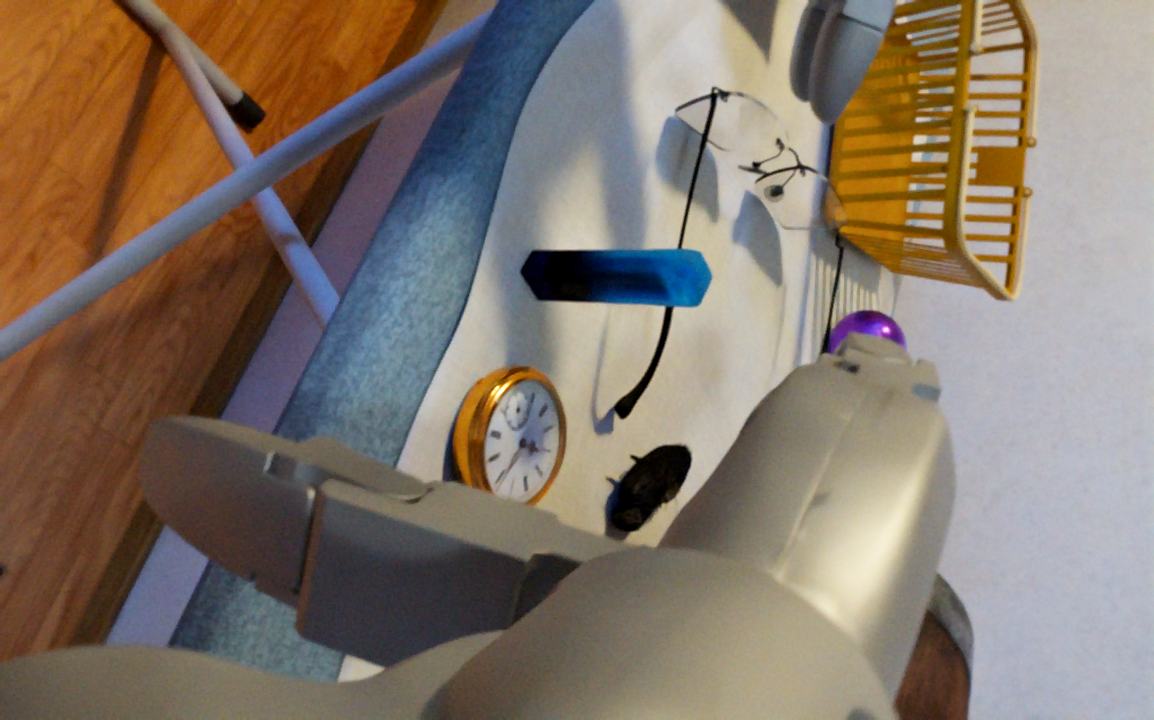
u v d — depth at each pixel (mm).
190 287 1234
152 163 1180
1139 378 697
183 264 1224
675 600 113
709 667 100
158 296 1199
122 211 1154
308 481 170
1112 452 680
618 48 382
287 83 1328
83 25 1096
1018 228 585
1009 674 641
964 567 693
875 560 141
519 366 334
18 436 1070
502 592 156
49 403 1097
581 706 90
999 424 734
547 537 164
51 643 1110
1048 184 818
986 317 785
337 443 181
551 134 354
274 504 170
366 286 312
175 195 1208
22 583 1081
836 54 296
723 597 116
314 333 1217
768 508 147
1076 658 624
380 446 301
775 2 490
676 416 436
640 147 401
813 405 171
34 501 1088
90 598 1148
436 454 318
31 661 77
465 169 326
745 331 482
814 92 305
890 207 618
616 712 89
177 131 1203
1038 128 852
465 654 110
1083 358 727
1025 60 600
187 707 78
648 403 417
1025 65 600
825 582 136
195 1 1208
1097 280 752
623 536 407
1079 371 723
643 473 397
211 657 88
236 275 1286
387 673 103
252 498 172
